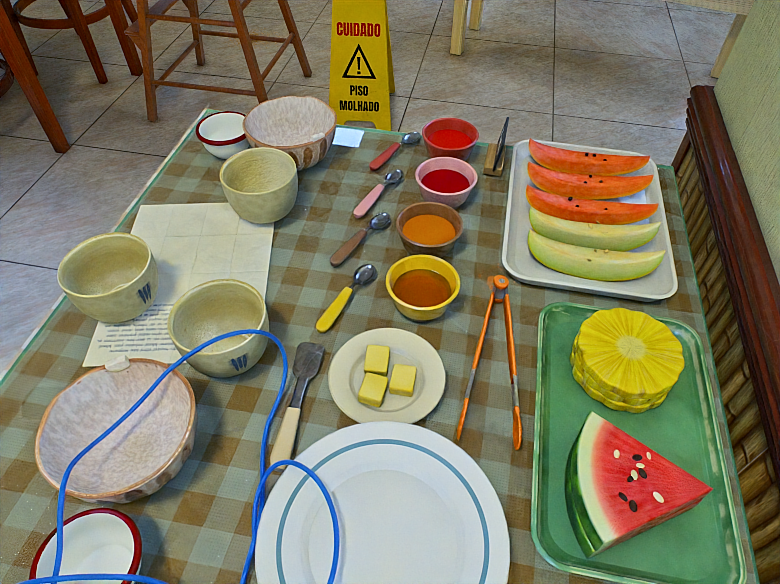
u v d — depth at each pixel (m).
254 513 0.474
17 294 1.654
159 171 0.802
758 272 0.567
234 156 0.702
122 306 0.572
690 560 0.458
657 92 2.453
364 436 0.479
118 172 2.037
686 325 0.601
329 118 0.794
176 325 0.543
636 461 0.470
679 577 0.449
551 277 0.662
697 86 0.808
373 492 0.457
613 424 0.538
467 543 0.429
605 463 0.468
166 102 2.349
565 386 0.565
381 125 2.205
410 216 0.693
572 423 0.538
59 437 0.480
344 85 2.126
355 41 2.038
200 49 2.482
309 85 2.451
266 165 0.730
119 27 2.325
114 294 0.556
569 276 0.663
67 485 0.449
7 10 2.264
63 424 0.487
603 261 0.646
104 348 0.592
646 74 2.555
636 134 2.238
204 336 0.583
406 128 2.243
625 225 0.678
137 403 0.501
